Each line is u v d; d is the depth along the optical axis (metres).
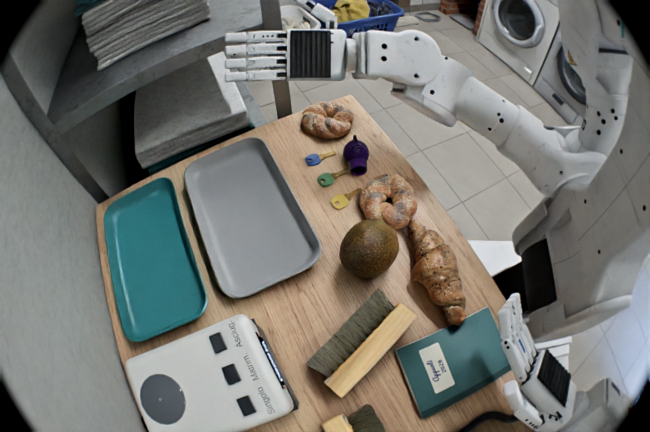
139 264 0.464
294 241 0.480
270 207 0.508
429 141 1.597
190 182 0.524
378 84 1.818
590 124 0.357
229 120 0.667
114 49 0.417
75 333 0.317
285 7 1.885
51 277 0.312
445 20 2.316
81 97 0.396
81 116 0.400
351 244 0.404
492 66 1.979
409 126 1.647
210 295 0.445
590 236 0.320
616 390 0.205
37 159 0.348
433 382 0.371
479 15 2.030
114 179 0.714
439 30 2.205
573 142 0.413
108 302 0.434
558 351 0.710
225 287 0.433
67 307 0.325
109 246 0.460
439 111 0.442
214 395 0.285
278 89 0.583
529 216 0.493
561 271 0.409
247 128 0.713
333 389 0.347
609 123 0.320
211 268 0.464
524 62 1.821
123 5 0.358
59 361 0.252
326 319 0.428
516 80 1.914
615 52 0.252
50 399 0.198
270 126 0.596
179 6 0.422
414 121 1.666
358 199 0.502
